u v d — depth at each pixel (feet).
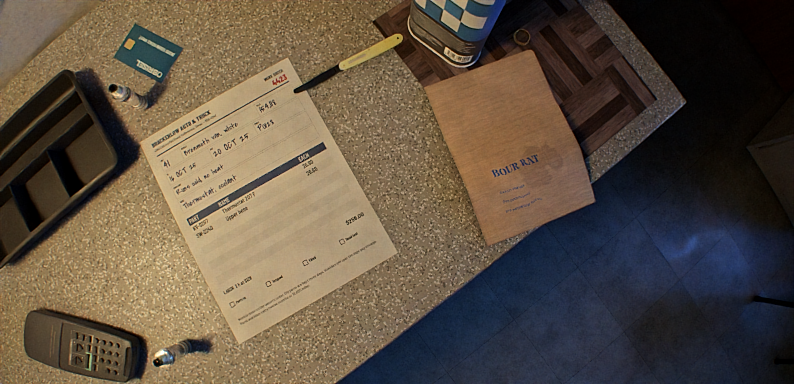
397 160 1.547
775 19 4.336
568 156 1.511
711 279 4.604
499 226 1.504
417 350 4.479
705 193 4.719
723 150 4.784
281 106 1.560
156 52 1.580
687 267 4.616
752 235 4.670
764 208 4.711
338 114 1.564
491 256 1.513
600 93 1.587
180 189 1.520
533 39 1.607
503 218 1.503
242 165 1.533
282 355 1.463
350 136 1.555
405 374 4.448
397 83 1.581
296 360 1.462
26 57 1.606
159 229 1.506
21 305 1.461
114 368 1.383
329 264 1.498
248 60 1.583
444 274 1.503
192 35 1.592
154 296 1.478
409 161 1.548
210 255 1.495
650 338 4.520
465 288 4.560
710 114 4.833
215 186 1.523
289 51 1.589
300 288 1.487
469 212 1.530
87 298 1.472
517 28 1.611
